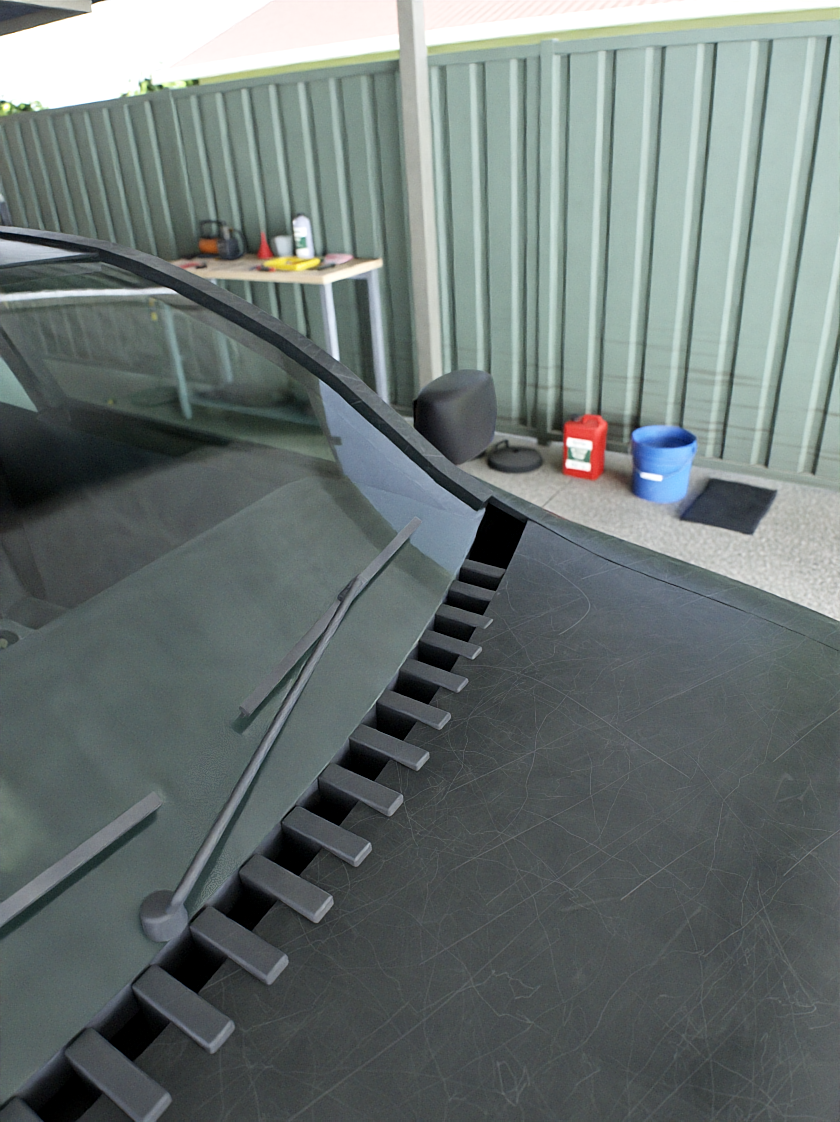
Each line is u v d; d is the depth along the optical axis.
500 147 3.450
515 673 0.880
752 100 2.851
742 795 0.746
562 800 0.725
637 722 0.825
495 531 1.273
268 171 4.202
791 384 3.227
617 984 0.582
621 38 2.969
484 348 3.995
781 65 2.731
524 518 1.196
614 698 0.856
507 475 3.736
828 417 3.203
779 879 0.668
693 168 3.072
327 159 3.966
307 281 3.730
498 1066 0.527
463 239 3.758
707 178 3.047
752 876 0.669
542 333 3.738
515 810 0.713
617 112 3.116
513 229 3.601
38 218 5.483
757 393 3.323
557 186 3.411
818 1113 0.518
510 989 0.573
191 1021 0.535
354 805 0.724
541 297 3.657
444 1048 0.535
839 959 0.613
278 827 0.694
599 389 3.748
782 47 2.704
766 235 3.023
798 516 3.205
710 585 1.087
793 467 3.378
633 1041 0.548
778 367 3.246
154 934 0.565
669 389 3.533
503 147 3.443
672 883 0.658
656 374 3.535
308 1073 0.516
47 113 4.927
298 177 4.114
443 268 3.901
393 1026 0.546
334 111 3.829
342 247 4.165
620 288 3.447
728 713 0.852
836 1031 0.567
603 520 3.282
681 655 0.934
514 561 1.086
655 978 0.589
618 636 0.956
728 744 0.810
